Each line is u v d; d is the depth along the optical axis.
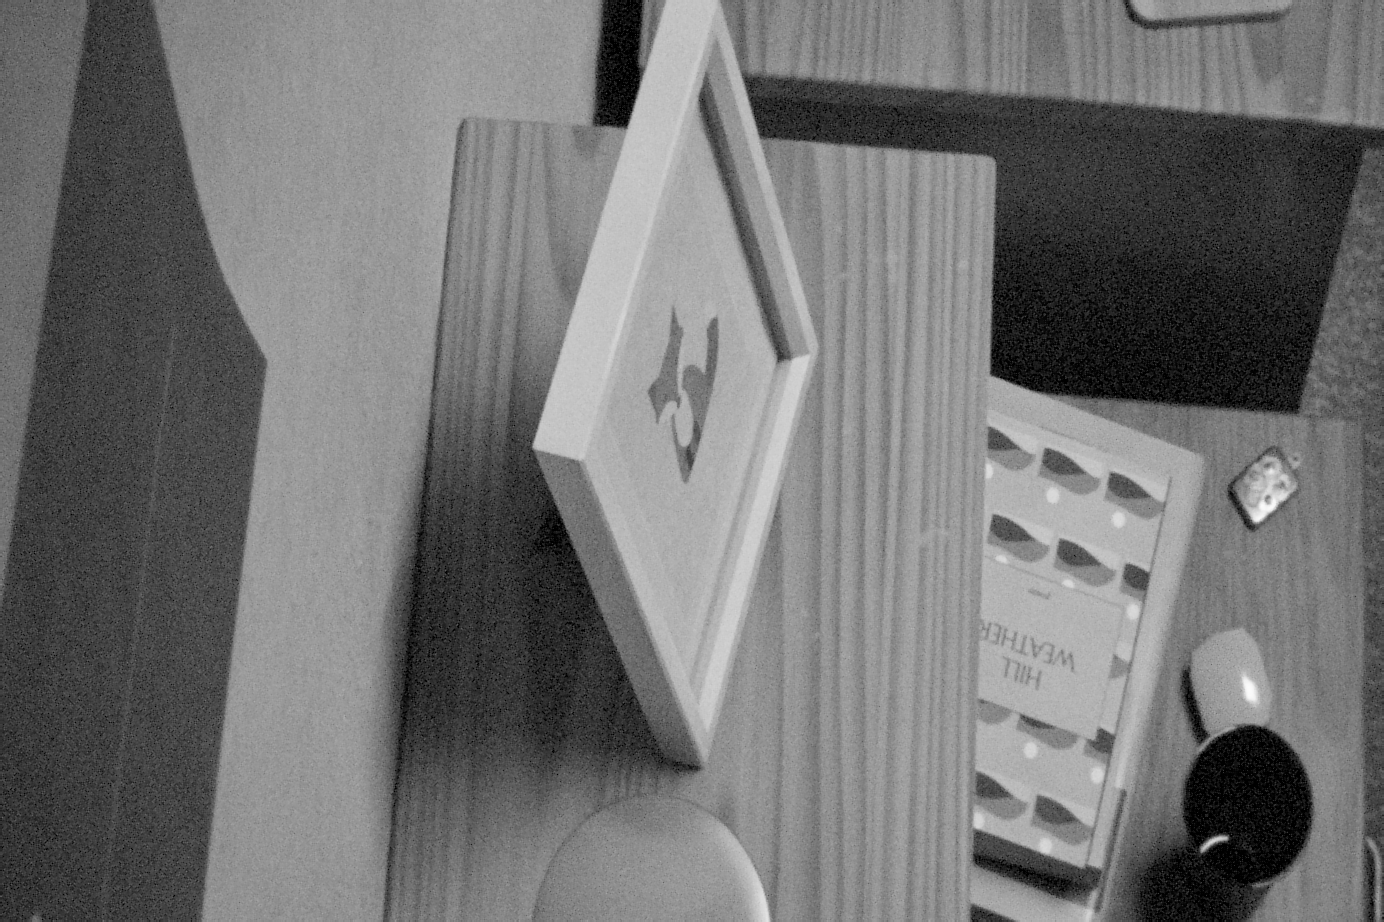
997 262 1.793
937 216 1.163
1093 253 1.776
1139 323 1.830
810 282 1.156
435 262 1.142
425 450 1.139
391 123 1.023
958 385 1.141
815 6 1.671
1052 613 1.716
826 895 1.079
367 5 0.963
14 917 0.584
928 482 1.129
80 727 0.632
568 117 1.603
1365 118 1.643
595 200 1.169
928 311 1.151
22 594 0.582
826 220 1.164
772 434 1.120
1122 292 1.805
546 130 1.179
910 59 1.659
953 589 1.115
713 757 1.097
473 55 1.220
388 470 1.053
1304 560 1.779
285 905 0.892
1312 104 1.646
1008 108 1.662
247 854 0.831
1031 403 1.794
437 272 1.149
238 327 0.759
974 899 1.698
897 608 1.113
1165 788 1.737
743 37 1.666
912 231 1.162
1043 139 1.693
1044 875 1.702
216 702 0.741
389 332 1.041
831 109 1.689
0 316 0.558
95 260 0.627
